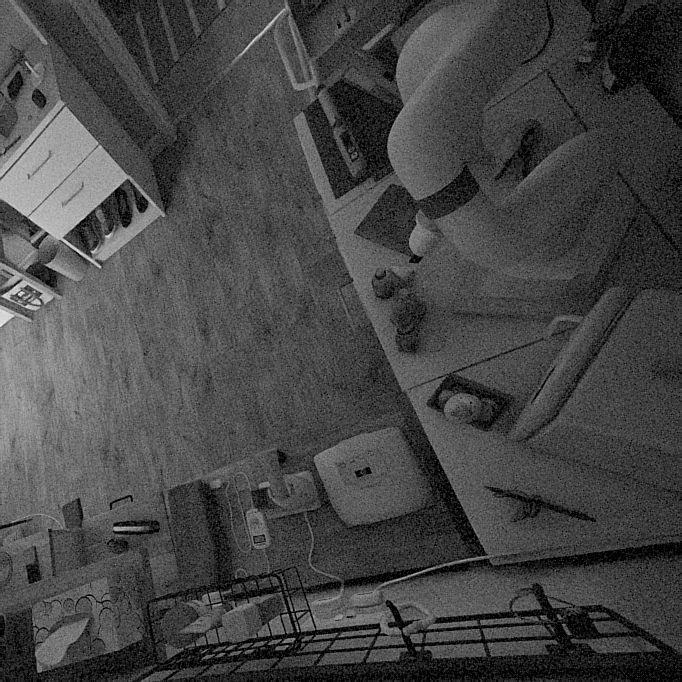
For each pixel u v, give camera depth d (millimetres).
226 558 1330
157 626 705
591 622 397
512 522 757
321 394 1732
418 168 539
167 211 2387
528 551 734
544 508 739
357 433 1026
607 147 542
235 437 1925
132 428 2294
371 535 977
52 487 2587
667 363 493
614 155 546
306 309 1828
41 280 2869
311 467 1075
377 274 846
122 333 2450
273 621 796
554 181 557
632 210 734
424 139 517
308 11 1117
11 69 1994
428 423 844
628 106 774
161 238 2383
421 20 987
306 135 1099
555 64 839
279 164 2021
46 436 2696
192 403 2092
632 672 221
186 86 2437
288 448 1116
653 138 750
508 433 756
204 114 2332
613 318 540
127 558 750
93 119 1972
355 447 936
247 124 2161
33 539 1669
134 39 2739
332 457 966
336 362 1719
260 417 1869
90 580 791
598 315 542
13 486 2802
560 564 768
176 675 584
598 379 532
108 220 2454
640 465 595
